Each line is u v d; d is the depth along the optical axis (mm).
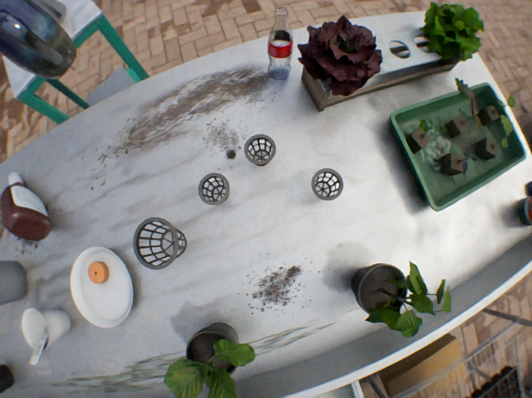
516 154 465
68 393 397
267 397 331
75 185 486
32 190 486
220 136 498
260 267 454
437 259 450
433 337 332
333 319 435
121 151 497
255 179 482
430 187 474
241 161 489
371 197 474
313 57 380
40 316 396
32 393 390
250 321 436
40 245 461
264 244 461
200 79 524
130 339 428
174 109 511
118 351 422
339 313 437
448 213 466
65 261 455
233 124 503
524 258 372
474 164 481
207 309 440
